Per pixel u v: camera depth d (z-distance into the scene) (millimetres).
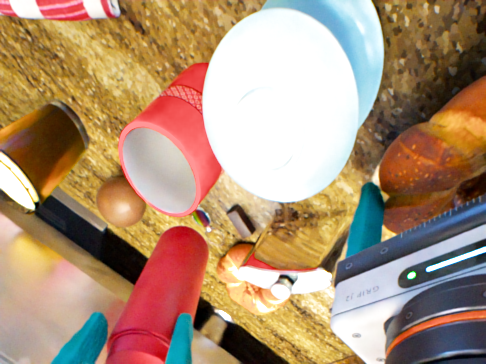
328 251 297
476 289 113
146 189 311
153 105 255
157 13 268
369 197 217
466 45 204
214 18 252
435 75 219
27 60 366
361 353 179
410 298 140
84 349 191
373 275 161
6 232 439
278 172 224
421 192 200
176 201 316
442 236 142
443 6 197
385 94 238
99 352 212
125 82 328
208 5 248
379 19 212
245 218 386
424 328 120
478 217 134
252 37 181
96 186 480
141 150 300
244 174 247
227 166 251
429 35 207
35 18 324
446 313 116
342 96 182
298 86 185
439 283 132
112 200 405
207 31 261
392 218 229
